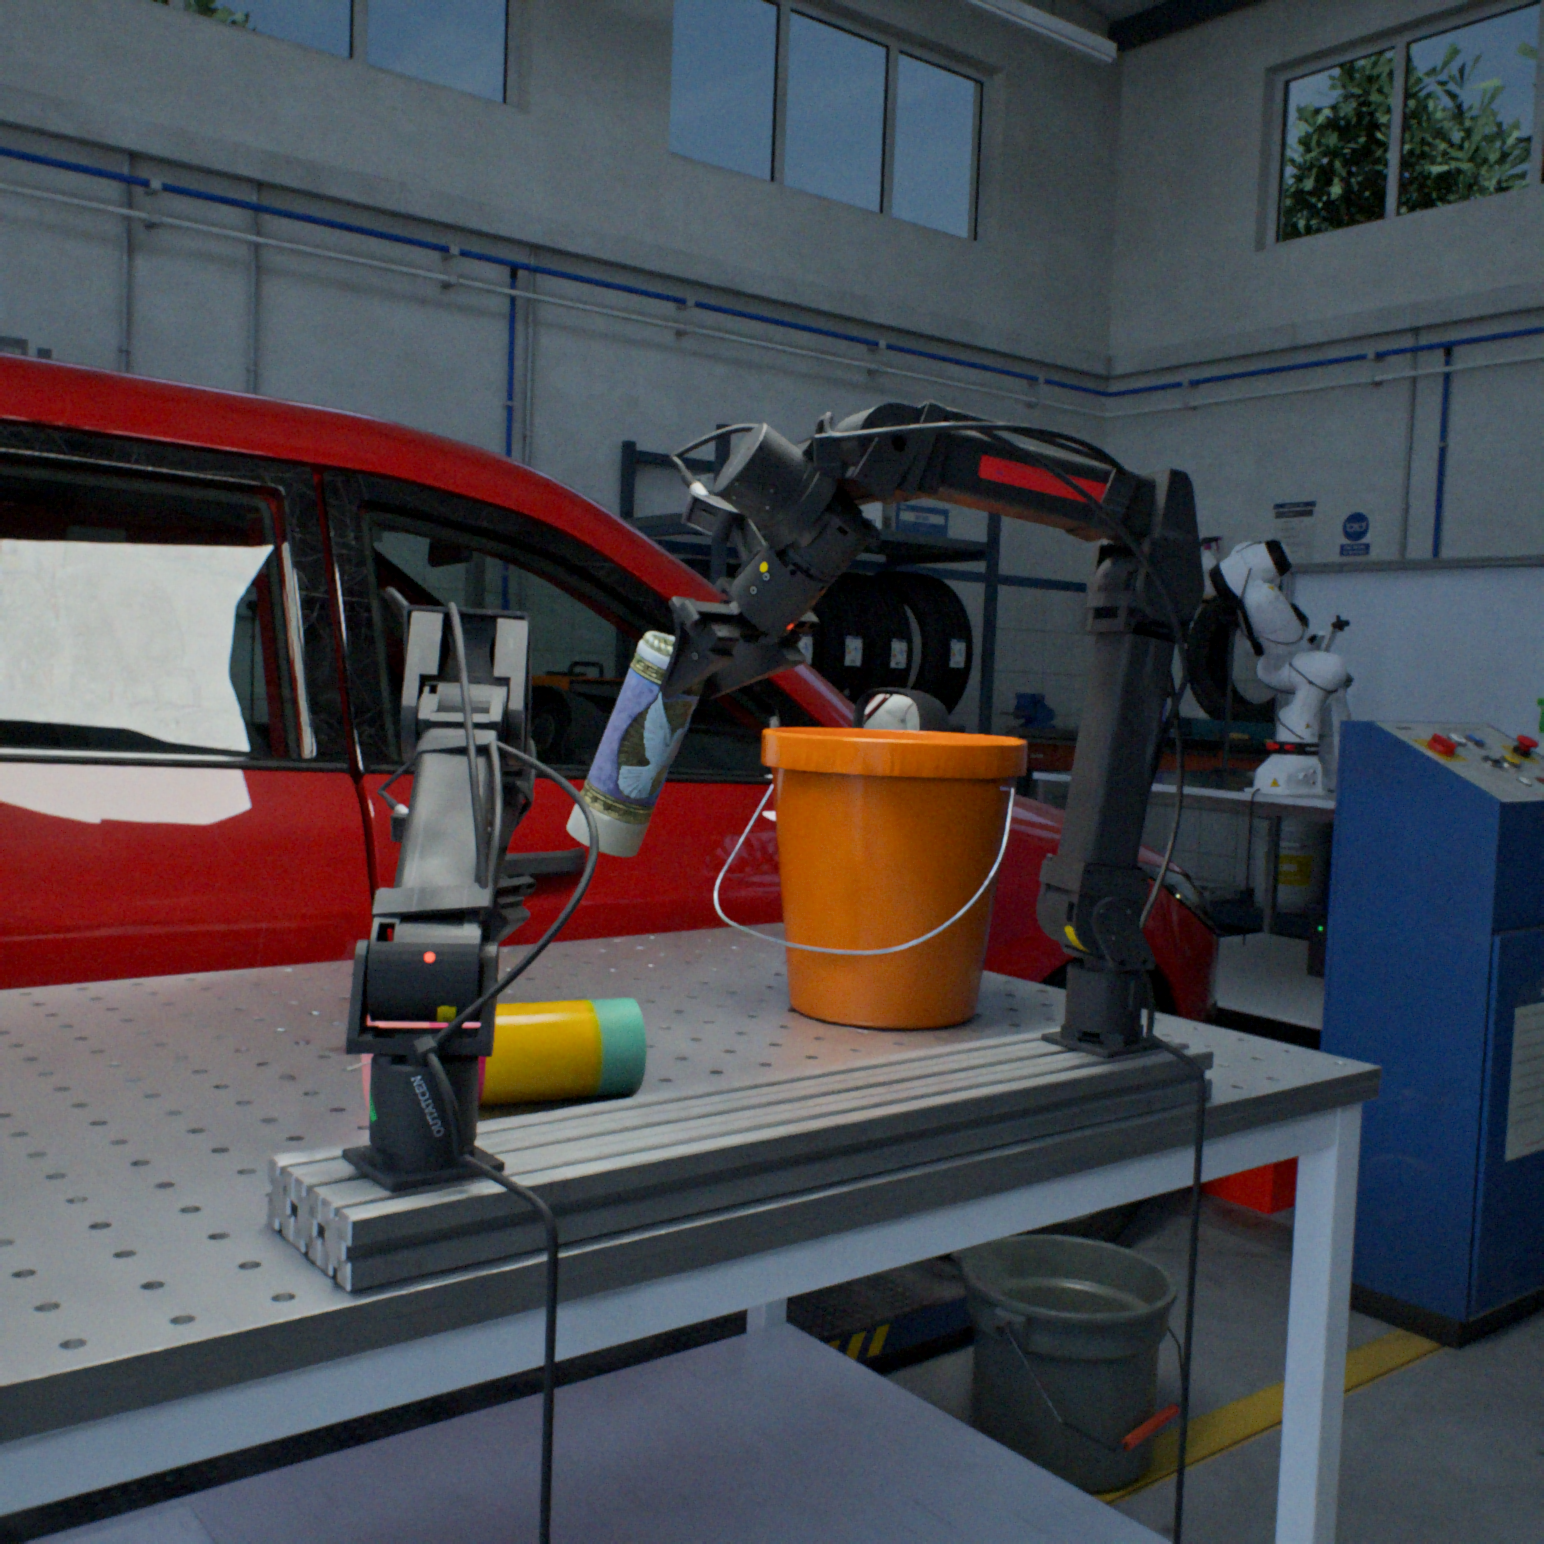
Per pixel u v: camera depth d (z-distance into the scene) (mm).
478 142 5380
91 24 4586
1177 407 7107
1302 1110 1316
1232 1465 2184
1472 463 6090
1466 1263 2586
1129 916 1210
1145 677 1216
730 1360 1937
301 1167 879
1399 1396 2421
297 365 5042
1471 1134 2577
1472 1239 2583
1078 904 1205
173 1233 880
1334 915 2773
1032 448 1172
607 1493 1613
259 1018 1411
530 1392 2099
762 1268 974
